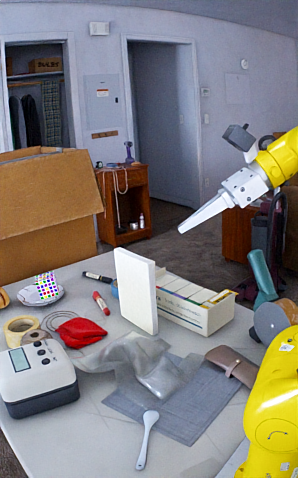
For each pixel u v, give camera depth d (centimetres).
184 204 494.6
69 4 303.0
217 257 332.1
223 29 422.7
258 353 88.3
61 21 304.3
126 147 365.9
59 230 150.5
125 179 346.3
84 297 122.9
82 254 159.7
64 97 402.2
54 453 62.6
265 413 32.9
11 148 279.8
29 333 90.8
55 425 69.9
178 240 377.4
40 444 64.7
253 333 93.3
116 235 364.1
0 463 134.2
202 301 103.0
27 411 71.4
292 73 528.2
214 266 314.6
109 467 59.4
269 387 34.3
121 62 354.1
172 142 482.4
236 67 451.3
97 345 97.2
